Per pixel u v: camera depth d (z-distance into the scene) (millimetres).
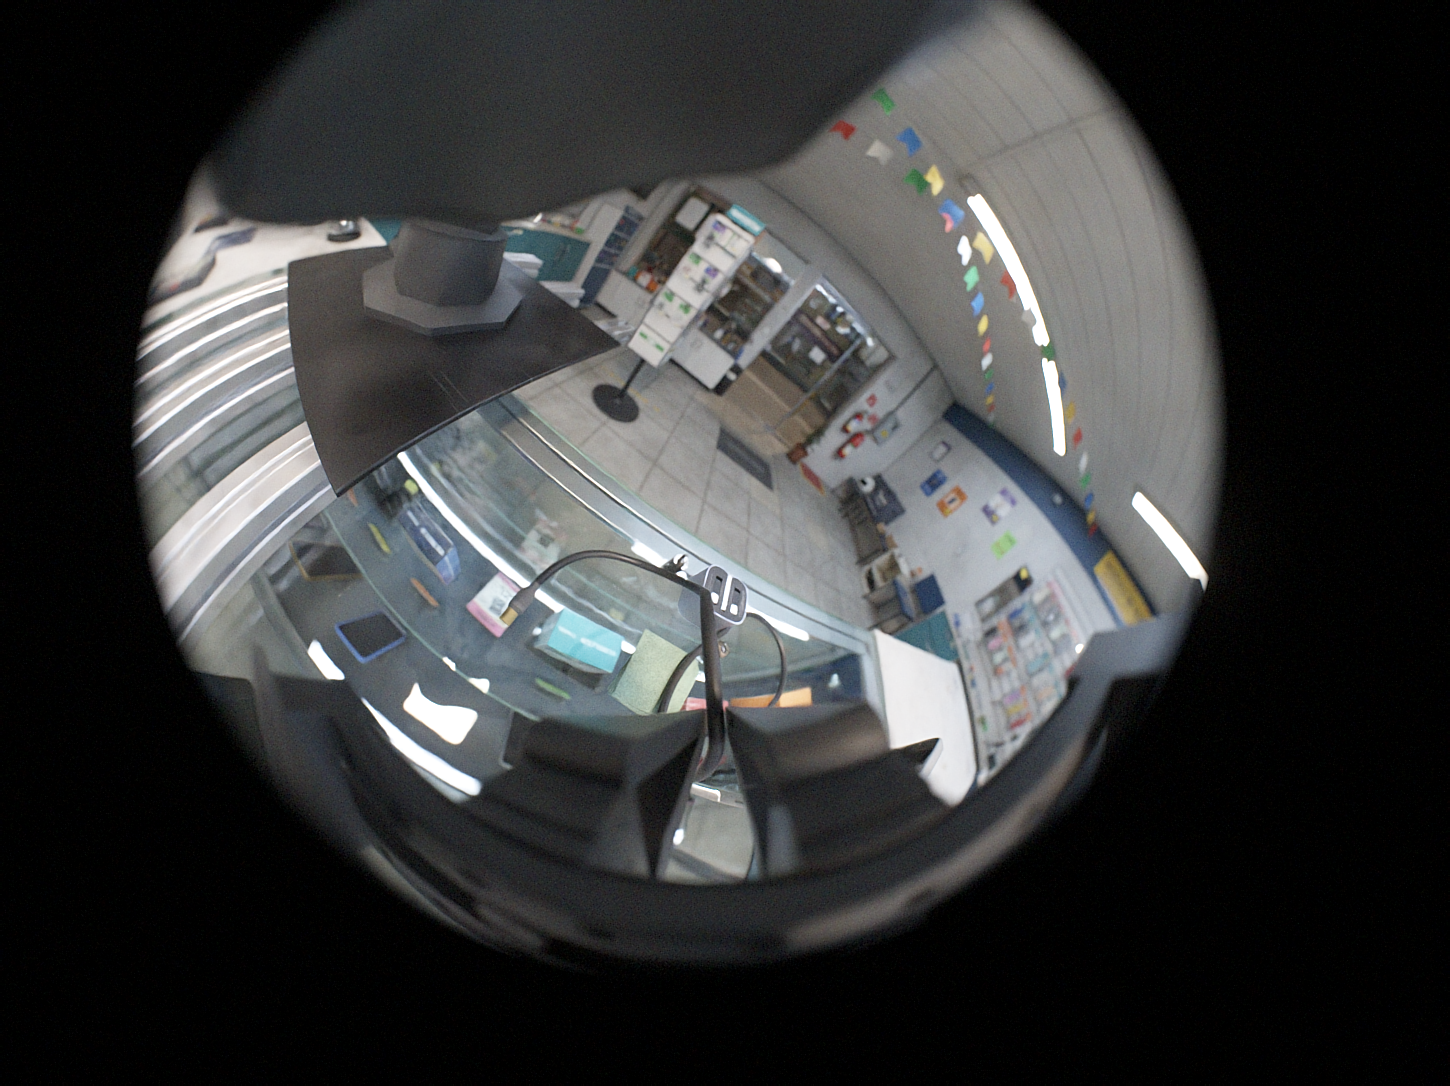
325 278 78
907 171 758
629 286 3061
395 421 105
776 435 3990
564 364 263
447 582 215
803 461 3971
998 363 1263
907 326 2687
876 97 337
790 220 2573
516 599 123
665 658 151
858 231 1938
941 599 1510
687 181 2612
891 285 2317
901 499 3002
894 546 2473
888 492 2920
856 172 1155
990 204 404
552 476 227
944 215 647
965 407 2540
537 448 236
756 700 273
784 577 1756
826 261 2688
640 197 2322
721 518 1840
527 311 288
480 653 294
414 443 112
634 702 114
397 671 151
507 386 192
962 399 2536
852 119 681
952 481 2296
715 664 74
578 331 332
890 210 1250
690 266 1339
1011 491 1367
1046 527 756
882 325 2809
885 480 3518
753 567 1655
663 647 158
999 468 1646
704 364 3290
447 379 153
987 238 601
